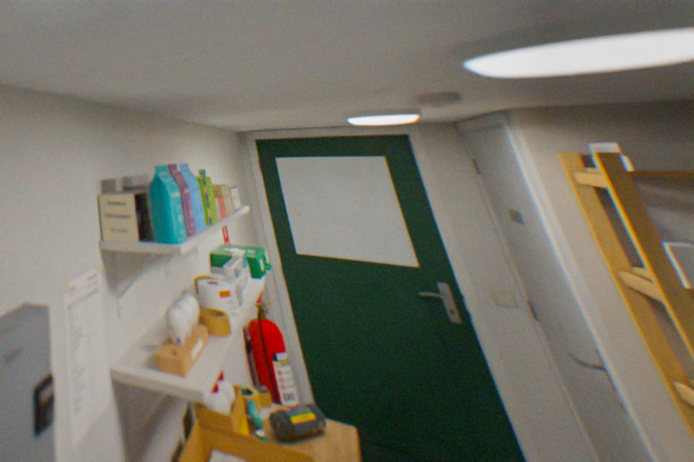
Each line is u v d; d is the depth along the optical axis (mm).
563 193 2114
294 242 3440
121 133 1636
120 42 737
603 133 2095
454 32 802
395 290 3143
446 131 3137
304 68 1058
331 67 1061
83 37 694
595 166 2090
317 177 3429
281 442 1787
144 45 766
